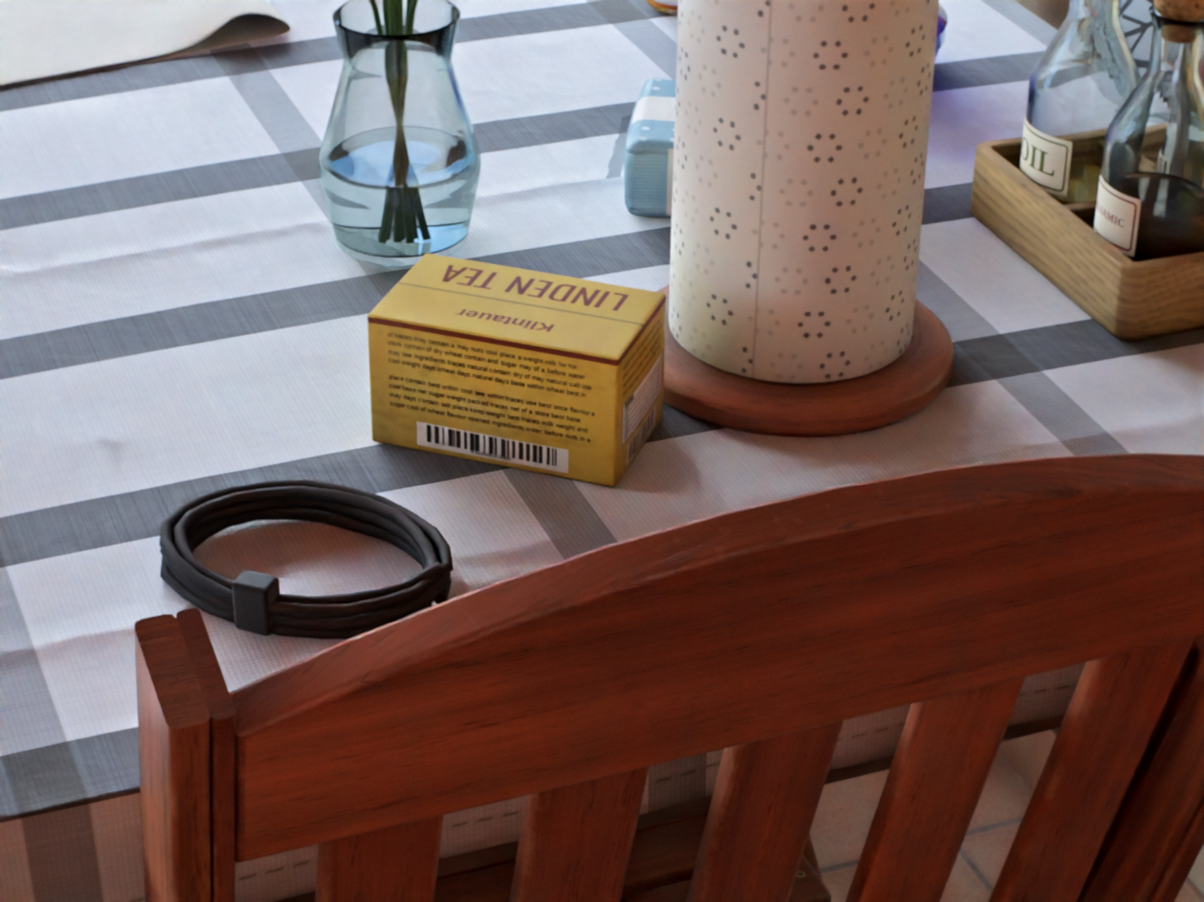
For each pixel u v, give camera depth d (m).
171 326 1.188
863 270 1.088
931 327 1.163
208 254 1.251
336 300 1.211
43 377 1.147
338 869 0.872
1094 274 1.196
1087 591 0.905
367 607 0.969
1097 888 1.157
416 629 0.798
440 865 0.990
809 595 0.843
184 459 1.088
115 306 1.204
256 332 1.183
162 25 1.496
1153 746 1.099
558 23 1.517
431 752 0.832
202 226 1.278
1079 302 1.215
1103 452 1.105
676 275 1.127
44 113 1.400
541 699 0.832
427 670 0.798
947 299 1.222
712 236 1.090
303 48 1.480
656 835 1.427
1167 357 1.180
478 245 1.261
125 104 1.409
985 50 1.496
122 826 0.904
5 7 1.532
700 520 0.819
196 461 1.086
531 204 1.302
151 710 0.796
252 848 0.837
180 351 1.167
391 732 0.816
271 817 0.827
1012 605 0.893
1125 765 1.025
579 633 0.812
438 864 0.989
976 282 1.238
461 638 0.795
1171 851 1.097
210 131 1.377
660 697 0.857
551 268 1.241
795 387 1.113
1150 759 1.103
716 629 0.838
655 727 0.869
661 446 1.102
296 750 0.804
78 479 1.073
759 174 1.059
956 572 0.864
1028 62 1.482
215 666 0.789
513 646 0.804
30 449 1.094
